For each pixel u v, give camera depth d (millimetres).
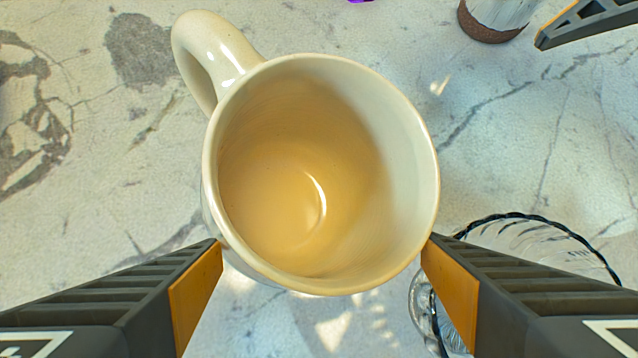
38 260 269
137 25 341
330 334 262
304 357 257
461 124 323
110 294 85
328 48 342
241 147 188
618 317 65
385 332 265
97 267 270
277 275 103
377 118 148
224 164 182
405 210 139
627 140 325
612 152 321
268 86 129
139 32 338
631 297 74
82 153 298
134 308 75
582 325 63
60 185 288
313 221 207
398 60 342
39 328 68
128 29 339
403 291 274
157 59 330
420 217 127
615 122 331
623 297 74
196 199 290
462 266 96
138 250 275
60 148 298
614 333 60
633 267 289
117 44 333
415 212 131
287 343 259
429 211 126
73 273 268
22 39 330
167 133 307
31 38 331
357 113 155
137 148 301
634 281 285
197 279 107
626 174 314
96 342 64
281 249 197
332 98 152
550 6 371
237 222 193
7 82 315
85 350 61
